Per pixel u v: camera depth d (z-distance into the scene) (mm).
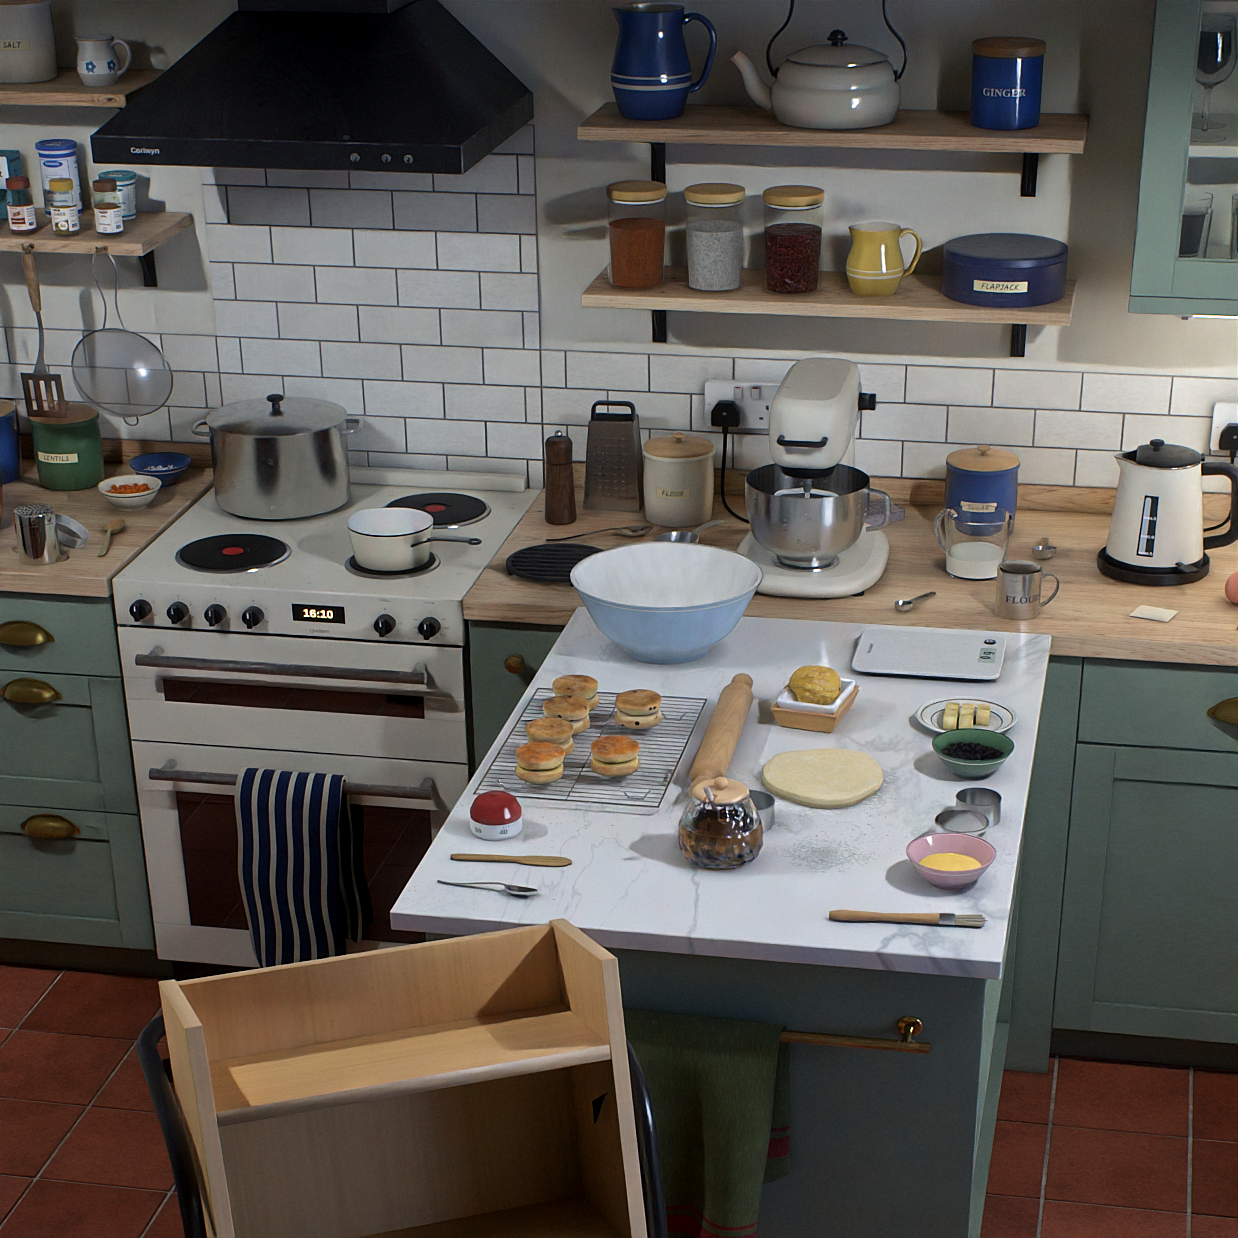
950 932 3147
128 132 4061
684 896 3240
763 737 3683
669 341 4554
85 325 4752
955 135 4064
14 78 4348
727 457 4630
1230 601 4152
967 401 4493
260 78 4084
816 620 4097
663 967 3266
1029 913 4312
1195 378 4397
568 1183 2959
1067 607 4135
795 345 4514
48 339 4768
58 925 4712
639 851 3356
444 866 3323
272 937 4510
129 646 4371
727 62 4291
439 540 4238
